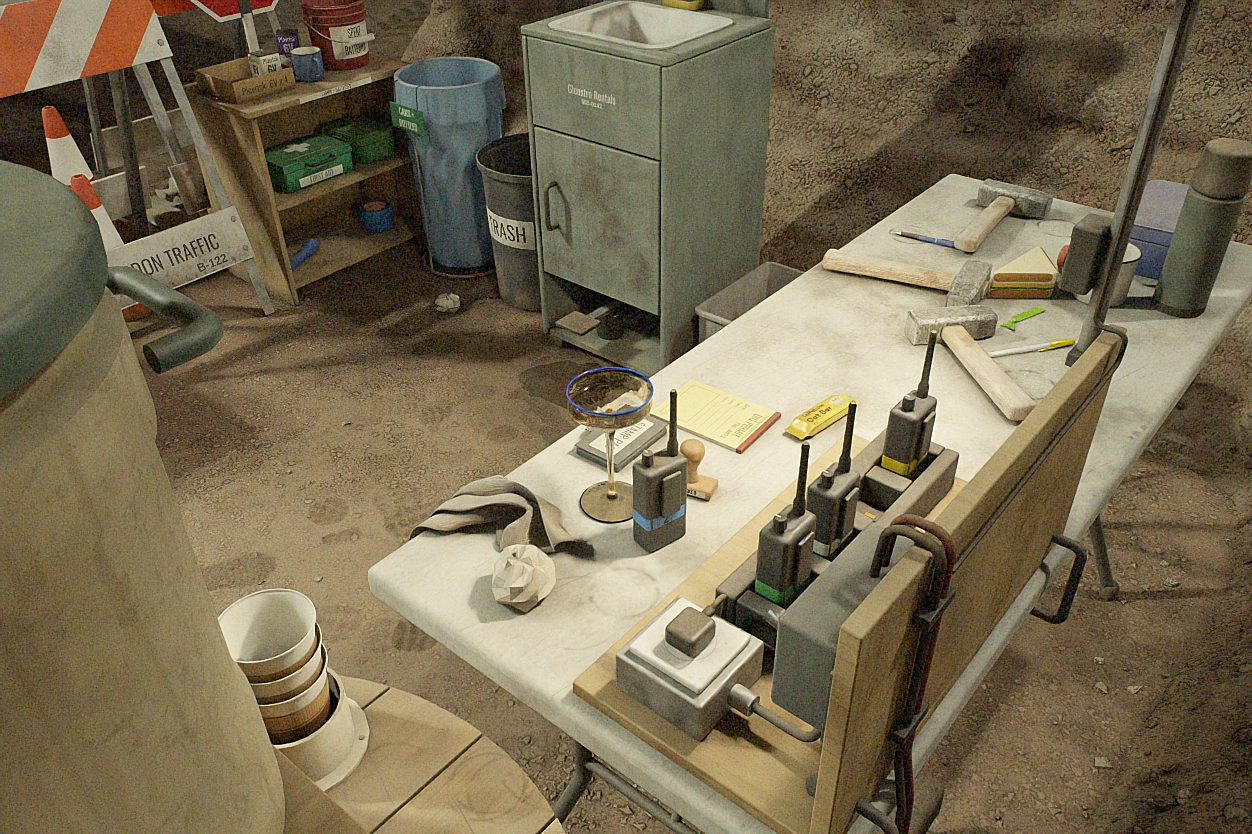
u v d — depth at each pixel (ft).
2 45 8.391
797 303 5.437
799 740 3.089
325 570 7.317
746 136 8.550
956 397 4.684
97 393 1.552
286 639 3.209
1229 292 5.448
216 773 2.024
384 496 7.998
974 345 4.847
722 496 4.130
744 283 9.086
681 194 8.123
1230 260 5.750
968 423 4.515
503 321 10.230
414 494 8.013
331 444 8.573
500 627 3.565
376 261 11.379
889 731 2.834
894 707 2.783
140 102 16.083
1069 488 3.648
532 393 9.156
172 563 1.846
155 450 1.863
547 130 8.510
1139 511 7.704
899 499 3.742
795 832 2.841
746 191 8.871
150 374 9.521
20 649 1.506
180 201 11.952
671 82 7.498
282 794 2.399
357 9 10.165
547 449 4.414
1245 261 5.736
